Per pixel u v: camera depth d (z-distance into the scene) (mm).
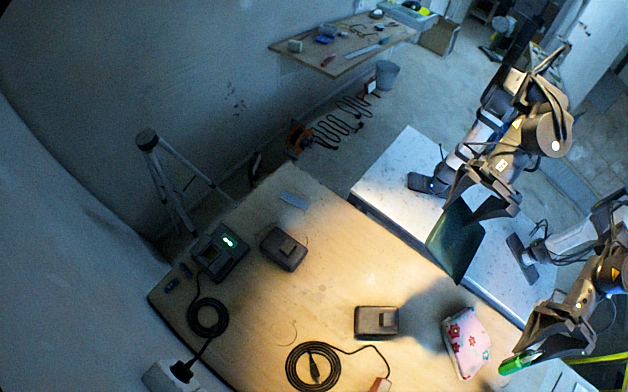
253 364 519
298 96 1750
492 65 3326
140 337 364
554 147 219
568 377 518
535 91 259
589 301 215
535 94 261
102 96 632
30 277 181
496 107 485
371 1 1572
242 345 538
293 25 1196
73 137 608
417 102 2344
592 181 1714
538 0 4389
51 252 273
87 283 331
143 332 392
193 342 522
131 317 398
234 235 648
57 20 327
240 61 1099
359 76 2372
